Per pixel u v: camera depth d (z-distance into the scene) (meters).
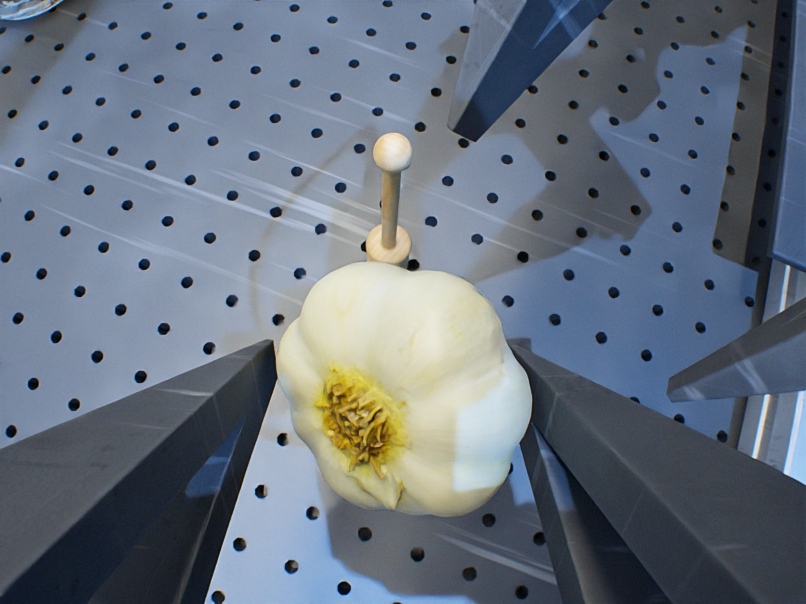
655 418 0.073
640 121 0.298
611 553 0.078
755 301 0.273
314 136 0.288
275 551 0.226
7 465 0.053
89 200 0.263
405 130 0.285
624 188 0.285
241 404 0.090
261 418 0.102
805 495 0.053
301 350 0.095
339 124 0.284
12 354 0.239
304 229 0.266
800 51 0.265
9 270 0.250
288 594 0.221
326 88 0.290
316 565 0.225
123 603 0.068
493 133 0.289
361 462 0.091
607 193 0.284
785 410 0.225
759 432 0.238
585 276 0.270
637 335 0.263
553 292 0.266
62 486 0.051
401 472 0.086
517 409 0.083
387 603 0.223
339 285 0.091
